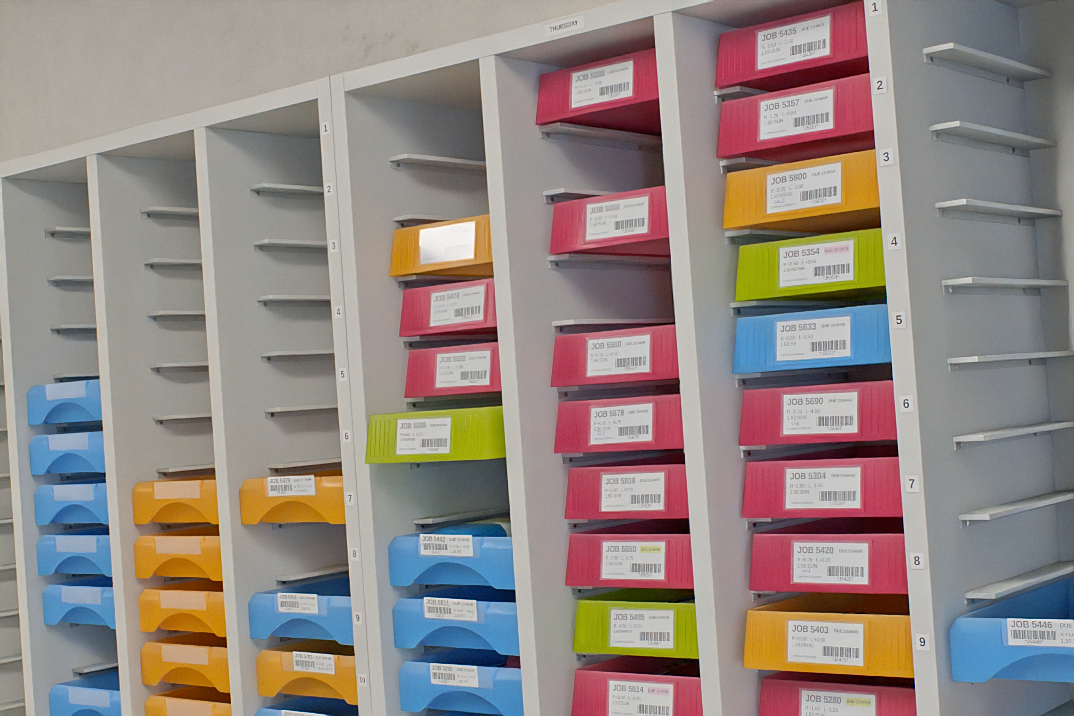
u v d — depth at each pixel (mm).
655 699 1419
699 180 1369
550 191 1512
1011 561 1337
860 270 1302
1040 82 1420
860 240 1305
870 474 1301
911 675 1249
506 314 1476
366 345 1601
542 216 1516
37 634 1979
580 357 1478
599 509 1470
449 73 1549
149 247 1910
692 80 1371
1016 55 1421
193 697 1902
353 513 1606
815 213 1308
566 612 1503
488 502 1725
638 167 1642
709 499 1347
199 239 1969
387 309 1627
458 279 1674
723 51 1381
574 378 1479
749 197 1349
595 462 1553
